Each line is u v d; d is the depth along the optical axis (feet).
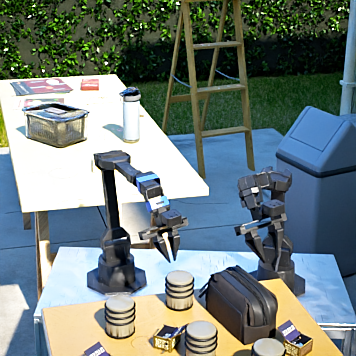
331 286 8.479
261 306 6.695
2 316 11.714
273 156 18.780
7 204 15.774
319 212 12.193
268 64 26.414
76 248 9.270
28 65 24.138
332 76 26.519
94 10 24.185
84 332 6.919
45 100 14.010
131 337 6.854
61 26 24.048
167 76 25.567
